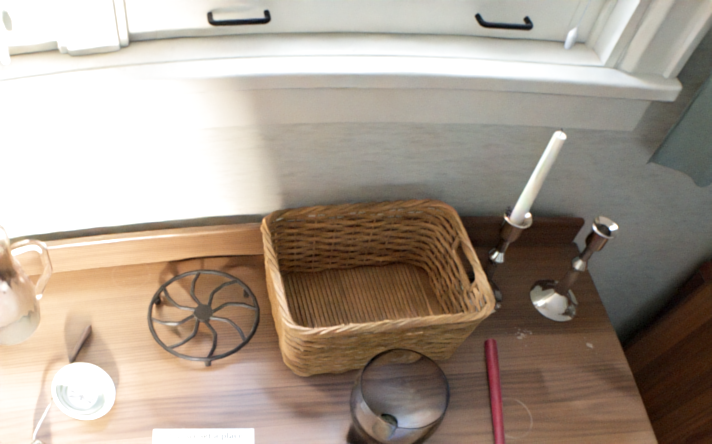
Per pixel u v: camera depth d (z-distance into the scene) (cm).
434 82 75.6
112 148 86.9
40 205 95.6
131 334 100.7
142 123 81.5
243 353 99.5
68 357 95.9
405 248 103.4
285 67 73.7
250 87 74.9
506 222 87.8
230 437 93.5
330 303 103.2
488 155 93.8
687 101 83.4
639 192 102.6
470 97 81.0
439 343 94.6
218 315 102.4
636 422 95.7
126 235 100.3
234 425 94.5
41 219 98.5
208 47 75.4
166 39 76.9
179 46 75.5
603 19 74.6
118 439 93.3
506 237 89.6
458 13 75.0
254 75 73.5
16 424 94.1
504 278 106.9
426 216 97.1
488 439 94.1
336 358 92.9
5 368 98.0
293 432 94.1
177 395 96.4
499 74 75.1
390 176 97.5
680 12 68.9
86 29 71.2
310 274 105.2
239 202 100.5
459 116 84.3
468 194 102.3
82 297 103.7
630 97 77.9
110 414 94.9
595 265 123.5
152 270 106.0
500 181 99.5
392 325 84.6
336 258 103.6
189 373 97.9
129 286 104.6
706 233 114.3
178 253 105.0
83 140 84.8
